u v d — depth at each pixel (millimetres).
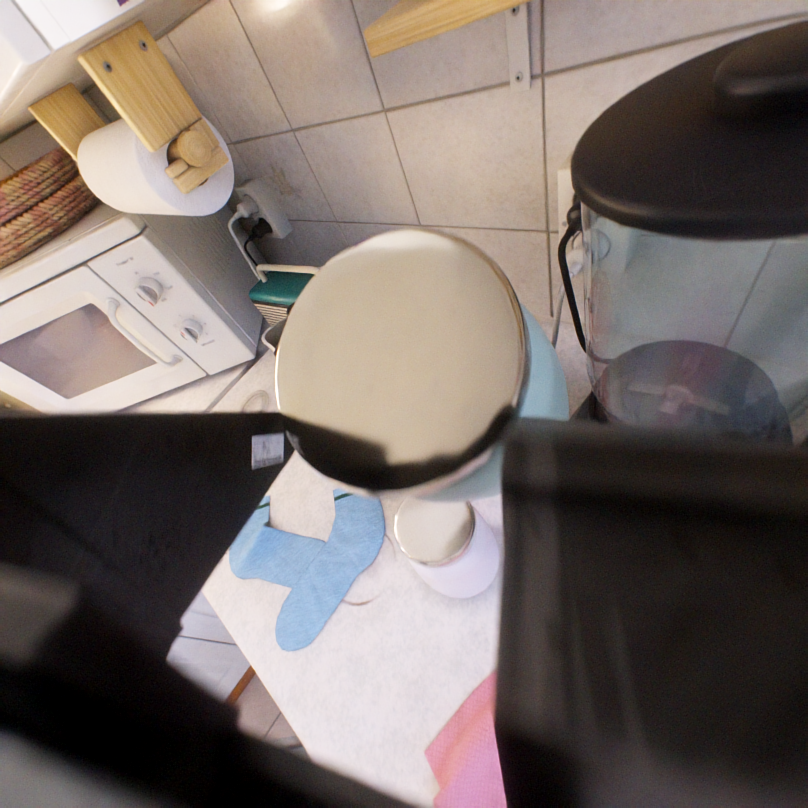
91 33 254
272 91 566
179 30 589
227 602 504
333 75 483
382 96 464
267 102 589
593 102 345
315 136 583
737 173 128
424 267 110
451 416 100
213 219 803
